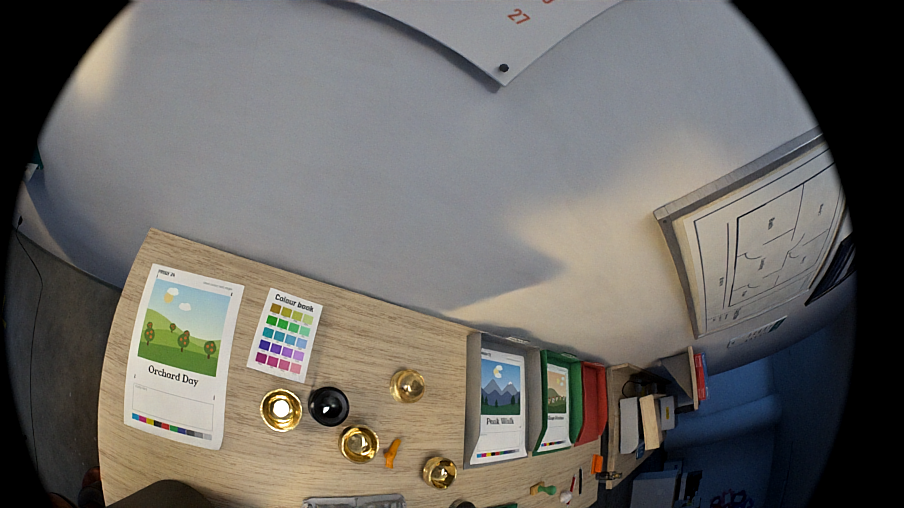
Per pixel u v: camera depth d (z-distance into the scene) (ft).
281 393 1.230
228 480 0.970
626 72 0.400
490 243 1.262
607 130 0.608
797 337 2.469
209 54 0.335
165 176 0.740
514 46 0.421
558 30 0.346
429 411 1.838
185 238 1.224
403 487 1.538
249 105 0.569
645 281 1.401
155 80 0.299
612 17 0.258
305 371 1.403
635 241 1.078
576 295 1.680
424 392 1.864
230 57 0.380
